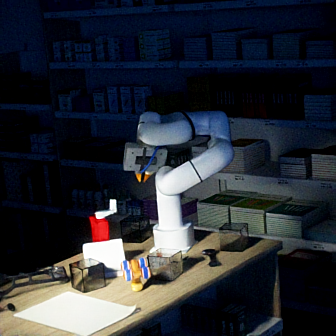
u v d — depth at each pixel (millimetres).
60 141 5508
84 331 2350
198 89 4735
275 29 4725
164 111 4918
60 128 5501
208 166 2830
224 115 2918
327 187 4351
